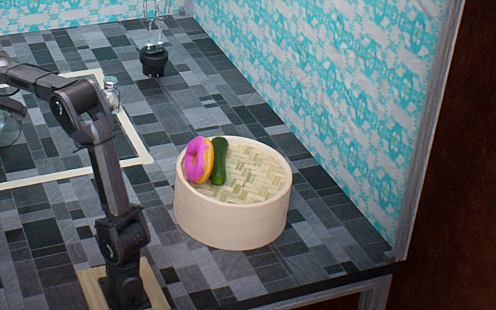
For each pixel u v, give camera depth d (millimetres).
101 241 1594
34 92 1651
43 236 1809
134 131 2172
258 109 2293
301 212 1918
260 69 2342
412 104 1703
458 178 1953
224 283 1710
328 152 2040
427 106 1626
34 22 2624
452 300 2028
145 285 1679
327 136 2036
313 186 2004
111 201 1574
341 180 1997
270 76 2288
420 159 1675
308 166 2074
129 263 1610
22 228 1828
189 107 2286
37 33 2624
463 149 1925
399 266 1799
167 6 2767
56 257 1754
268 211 1774
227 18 2515
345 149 1964
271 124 2231
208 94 2350
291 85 2180
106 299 1635
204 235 1801
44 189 1949
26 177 1985
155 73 2411
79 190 1951
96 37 2618
